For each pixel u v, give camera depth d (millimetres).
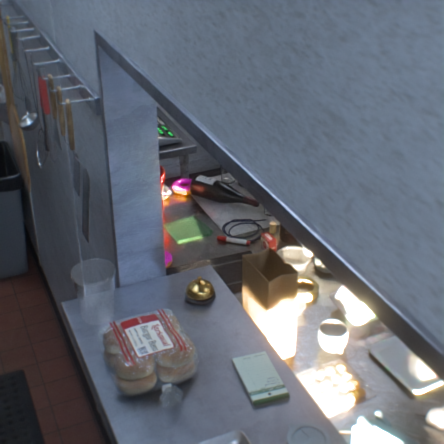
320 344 2147
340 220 853
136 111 1865
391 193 746
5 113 3594
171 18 1259
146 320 1777
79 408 3175
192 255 2585
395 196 740
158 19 1325
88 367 1774
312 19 823
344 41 772
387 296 784
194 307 1982
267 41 938
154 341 1708
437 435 1831
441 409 1839
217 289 2055
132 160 1919
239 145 1090
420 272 726
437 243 691
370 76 740
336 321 2141
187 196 2979
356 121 780
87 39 1886
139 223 2009
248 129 1048
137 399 1676
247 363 1764
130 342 1710
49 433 3049
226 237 2655
